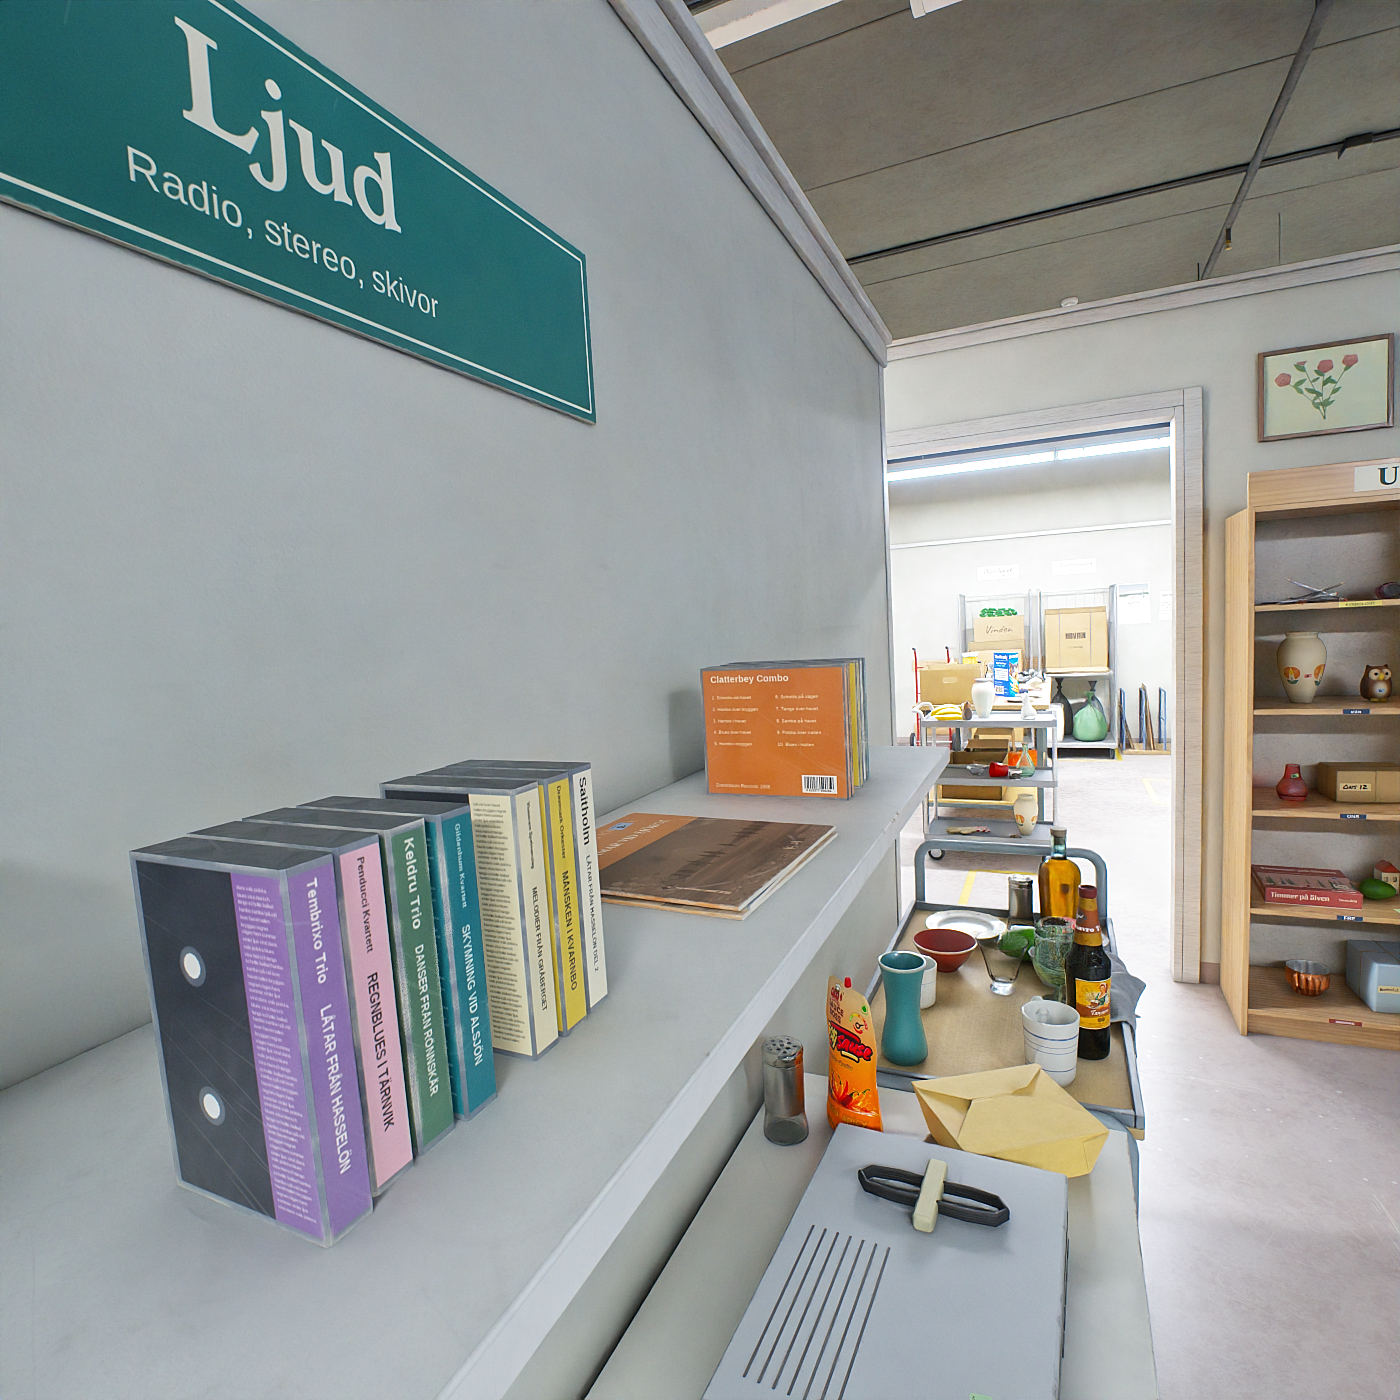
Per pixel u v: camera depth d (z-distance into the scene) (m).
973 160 3.407
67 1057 0.328
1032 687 6.034
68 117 0.326
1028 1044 1.177
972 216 3.902
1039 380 3.060
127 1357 0.182
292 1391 0.172
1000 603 8.583
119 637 0.350
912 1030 1.240
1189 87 2.966
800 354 1.305
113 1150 0.262
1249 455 2.801
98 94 0.336
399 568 0.502
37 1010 0.318
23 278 0.316
